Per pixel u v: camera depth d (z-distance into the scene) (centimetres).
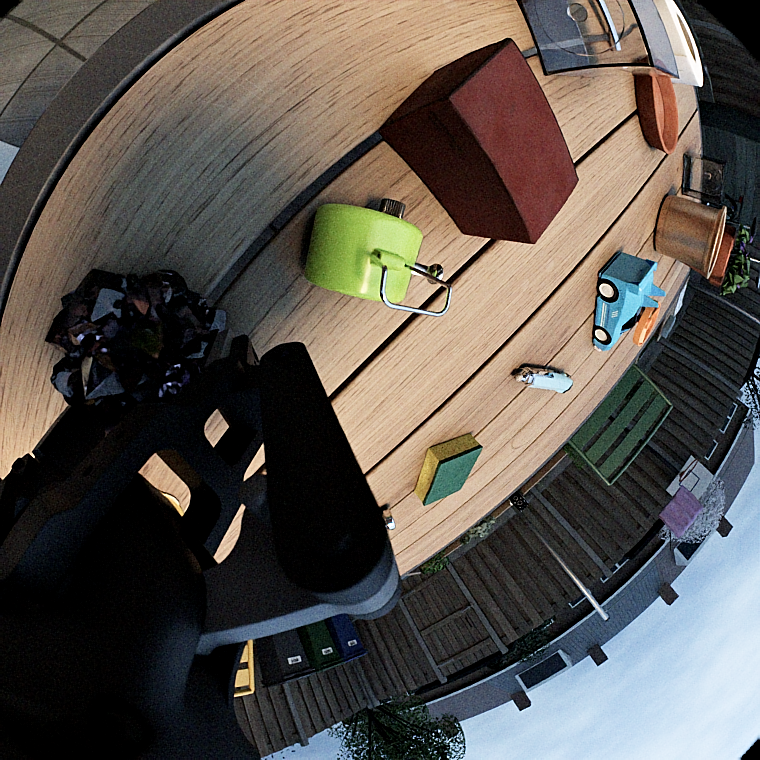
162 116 5.5
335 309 13.5
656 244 22.5
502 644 263.2
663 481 234.5
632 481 267.6
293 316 12.9
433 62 7.0
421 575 389.9
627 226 18.7
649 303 17.9
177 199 7.7
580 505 303.1
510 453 37.2
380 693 303.6
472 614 312.4
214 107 6.1
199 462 5.1
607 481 70.9
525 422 32.7
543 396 30.7
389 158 9.8
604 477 71.7
